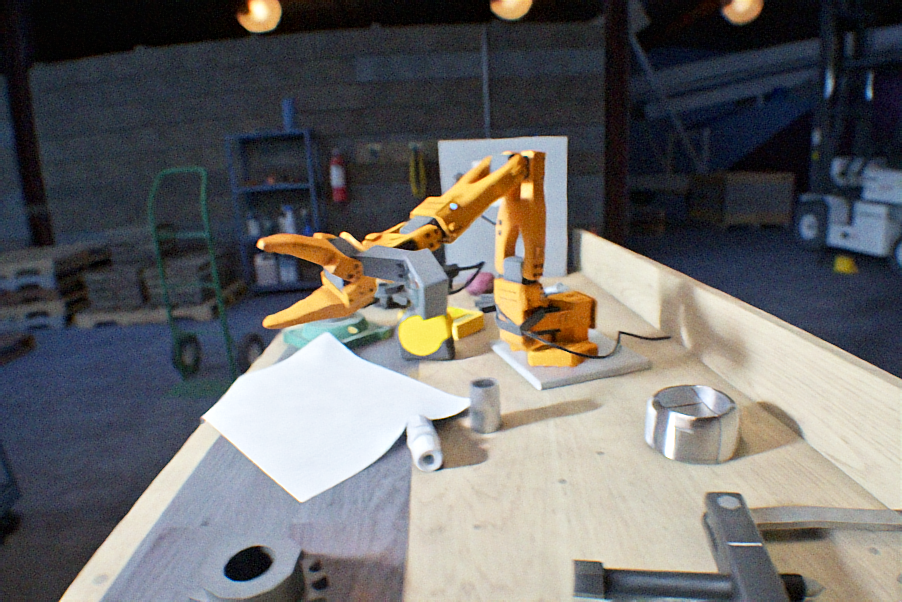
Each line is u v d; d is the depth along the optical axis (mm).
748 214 7534
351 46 4675
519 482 409
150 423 2416
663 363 627
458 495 396
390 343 743
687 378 581
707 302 602
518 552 333
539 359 603
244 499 397
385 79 4778
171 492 407
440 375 623
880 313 3497
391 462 444
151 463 2063
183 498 398
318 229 4703
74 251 4255
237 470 438
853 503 349
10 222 4808
